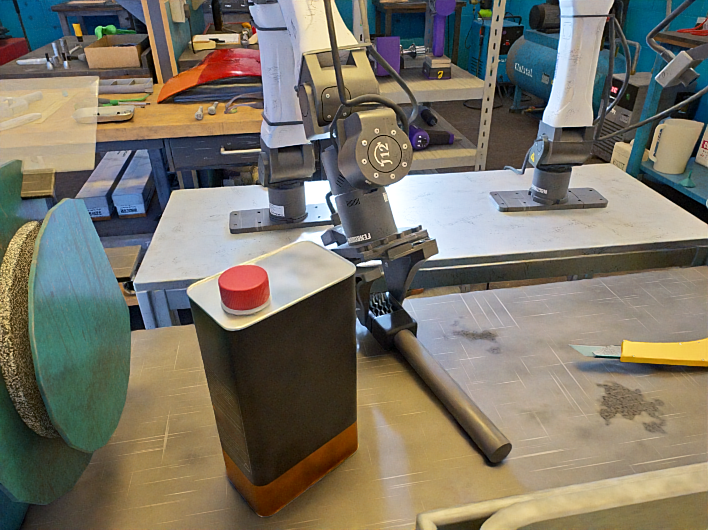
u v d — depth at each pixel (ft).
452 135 5.902
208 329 1.122
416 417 1.648
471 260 2.586
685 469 0.494
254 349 1.088
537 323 2.054
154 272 2.470
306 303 1.143
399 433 1.594
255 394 1.145
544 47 13.564
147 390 1.763
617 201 3.102
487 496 1.409
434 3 5.251
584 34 2.530
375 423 1.629
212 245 2.691
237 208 3.075
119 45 7.412
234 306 1.073
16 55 15.208
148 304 2.465
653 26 11.780
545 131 2.827
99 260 1.287
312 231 2.814
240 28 10.143
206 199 3.191
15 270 0.996
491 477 1.459
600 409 1.670
